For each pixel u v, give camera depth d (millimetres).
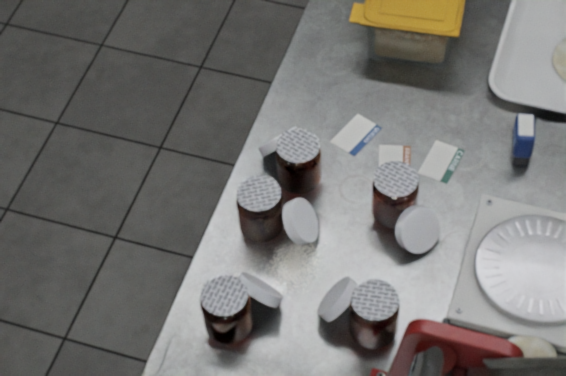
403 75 1940
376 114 1891
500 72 1921
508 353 1383
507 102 1896
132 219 2886
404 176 1698
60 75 3189
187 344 1621
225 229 1765
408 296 1681
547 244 1691
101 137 3049
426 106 1897
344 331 1651
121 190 2942
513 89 1907
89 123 3080
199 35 3260
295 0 3329
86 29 3292
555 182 1794
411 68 1949
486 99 1901
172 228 2864
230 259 1732
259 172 1829
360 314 1561
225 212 1785
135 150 3018
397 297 1574
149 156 3005
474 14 2020
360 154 1843
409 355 1459
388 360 1620
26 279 2791
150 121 3076
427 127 1871
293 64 1965
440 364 1388
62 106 3120
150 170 2977
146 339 2679
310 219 1735
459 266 1709
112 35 3273
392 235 1747
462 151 1837
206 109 3094
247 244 1747
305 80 1942
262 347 1640
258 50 3216
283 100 1917
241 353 1636
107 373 2630
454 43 1980
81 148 3030
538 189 1788
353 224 1762
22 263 2819
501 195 1784
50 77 3186
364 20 1881
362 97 1915
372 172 1820
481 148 1840
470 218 1760
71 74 3189
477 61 1953
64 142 3044
